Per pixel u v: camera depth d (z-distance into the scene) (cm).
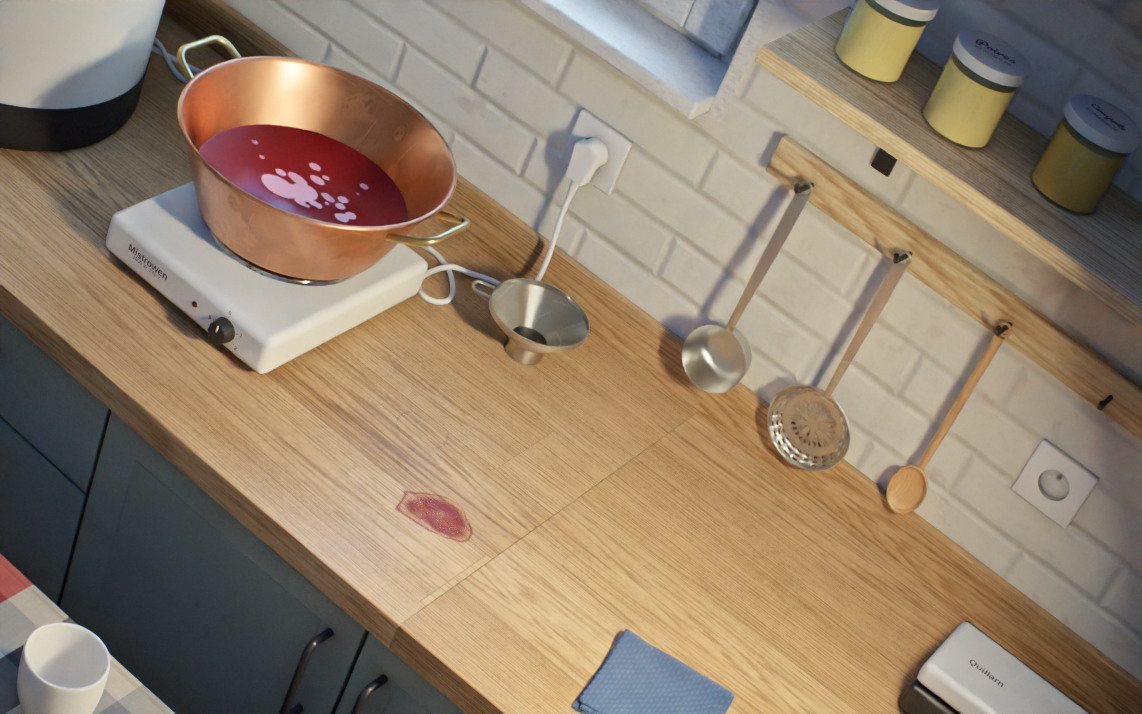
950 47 217.6
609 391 249.9
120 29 240.9
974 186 199.2
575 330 248.9
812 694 220.2
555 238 253.7
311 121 247.5
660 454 243.8
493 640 209.8
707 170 241.1
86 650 204.2
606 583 222.7
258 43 273.2
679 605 224.0
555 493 231.5
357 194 241.0
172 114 263.2
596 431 242.9
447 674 205.2
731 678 217.8
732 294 245.2
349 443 225.7
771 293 242.0
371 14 262.2
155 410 218.6
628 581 224.2
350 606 210.0
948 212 224.7
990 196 198.8
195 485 221.0
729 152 238.5
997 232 222.0
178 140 259.1
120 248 232.9
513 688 205.5
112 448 227.2
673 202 245.5
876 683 225.2
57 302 226.5
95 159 249.8
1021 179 204.3
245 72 241.3
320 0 266.4
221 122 240.6
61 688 196.0
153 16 246.7
